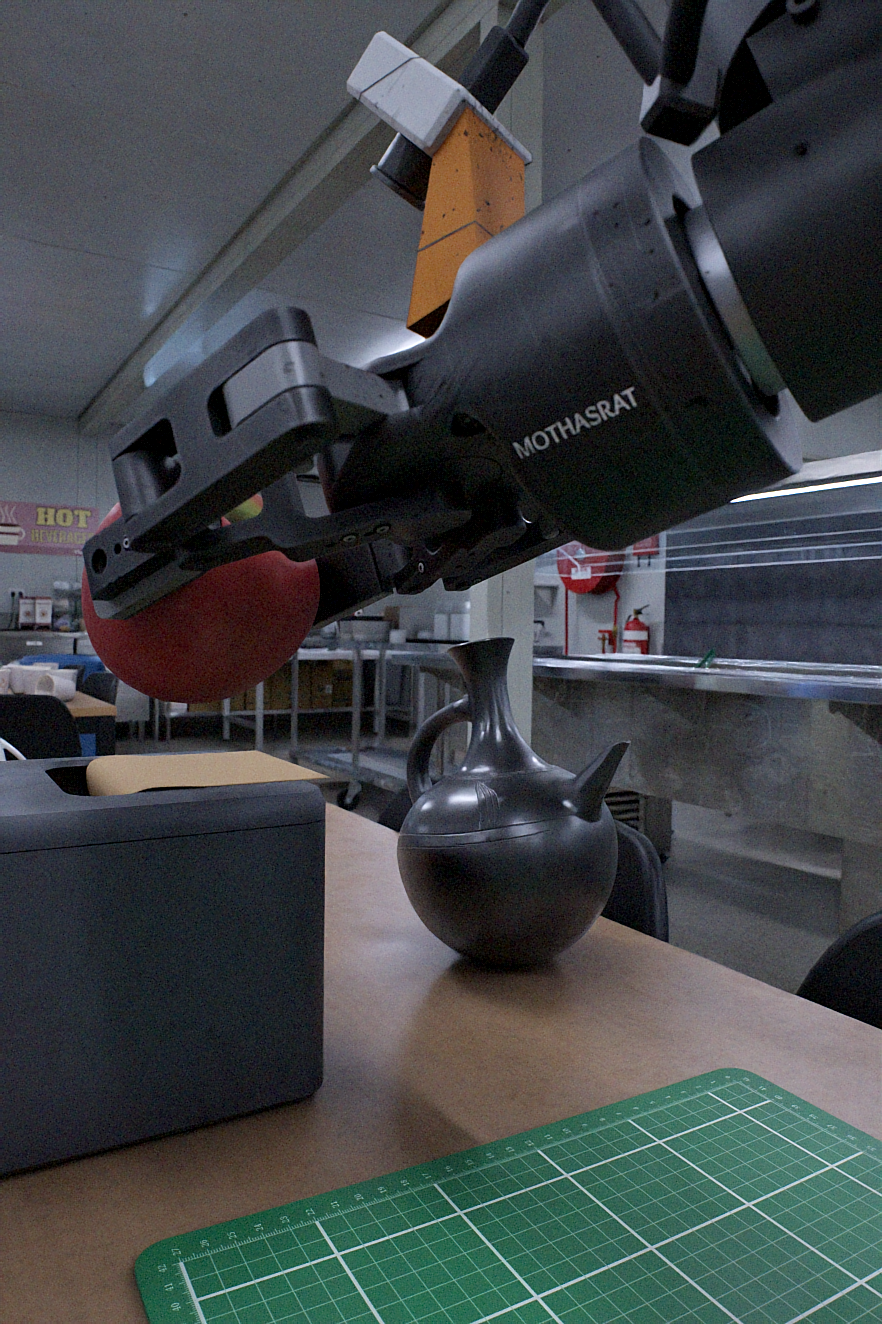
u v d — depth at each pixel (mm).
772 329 154
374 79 210
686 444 164
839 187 142
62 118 2932
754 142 152
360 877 793
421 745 643
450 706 619
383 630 4563
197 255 4078
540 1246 307
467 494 214
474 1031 488
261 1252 301
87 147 3122
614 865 571
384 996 534
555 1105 411
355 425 178
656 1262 299
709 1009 520
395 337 5222
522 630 2292
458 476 201
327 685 8118
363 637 4518
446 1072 441
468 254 203
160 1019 367
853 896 2249
